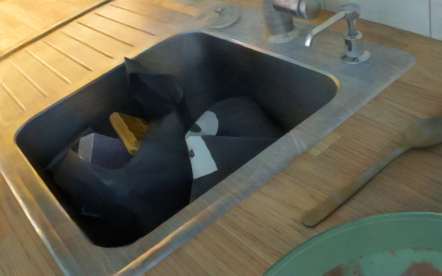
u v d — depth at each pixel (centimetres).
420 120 50.4
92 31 97.3
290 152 51.1
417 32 64.6
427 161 45.4
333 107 55.7
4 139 69.5
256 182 48.8
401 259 35.4
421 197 42.2
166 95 86.2
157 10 97.0
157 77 83.9
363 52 61.7
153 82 83.8
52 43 98.4
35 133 73.7
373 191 44.3
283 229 43.6
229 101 76.9
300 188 47.1
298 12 64.7
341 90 58.0
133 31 91.1
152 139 67.5
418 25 63.8
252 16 81.4
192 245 44.7
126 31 92.0
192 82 88.1
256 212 46.1
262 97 77.1
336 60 63.7
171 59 84.4
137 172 64.9
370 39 66.5
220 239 44.5
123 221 65.1
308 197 45.9
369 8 69.5
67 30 102.3
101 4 109.5
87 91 77.0
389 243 36.3
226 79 83.4
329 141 51.5
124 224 65.3
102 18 102.1
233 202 47.5
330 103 56.4
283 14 69.2
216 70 84.6
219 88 87.0
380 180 45.2
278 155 51.4
